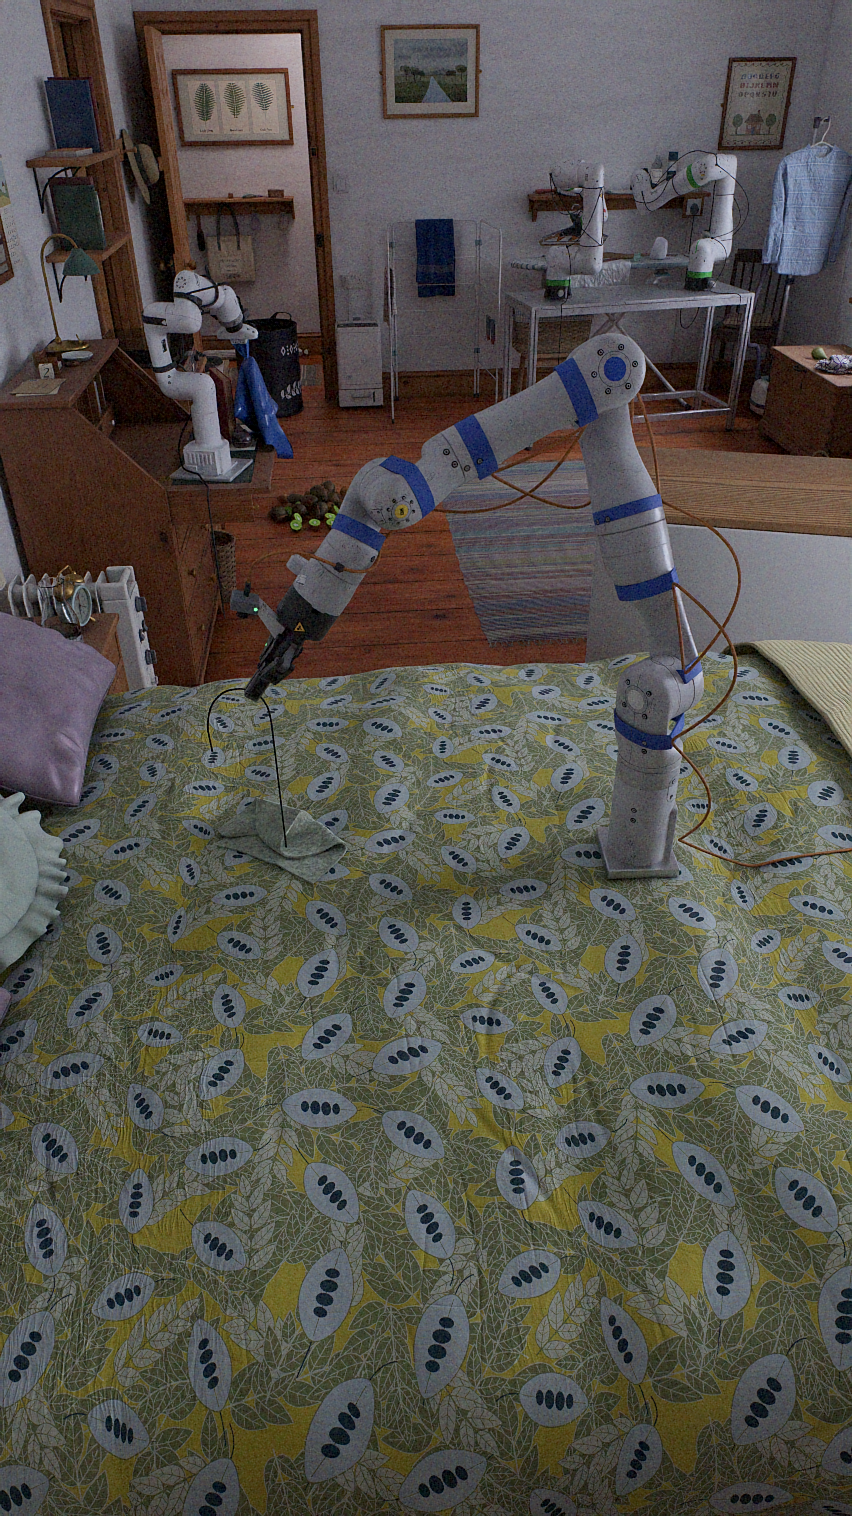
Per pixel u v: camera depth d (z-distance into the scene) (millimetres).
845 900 1507
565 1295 1058
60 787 1677
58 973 1399
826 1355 1018
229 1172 1142
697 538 2735
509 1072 1257
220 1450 970
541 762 1800
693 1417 1001
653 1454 1005
